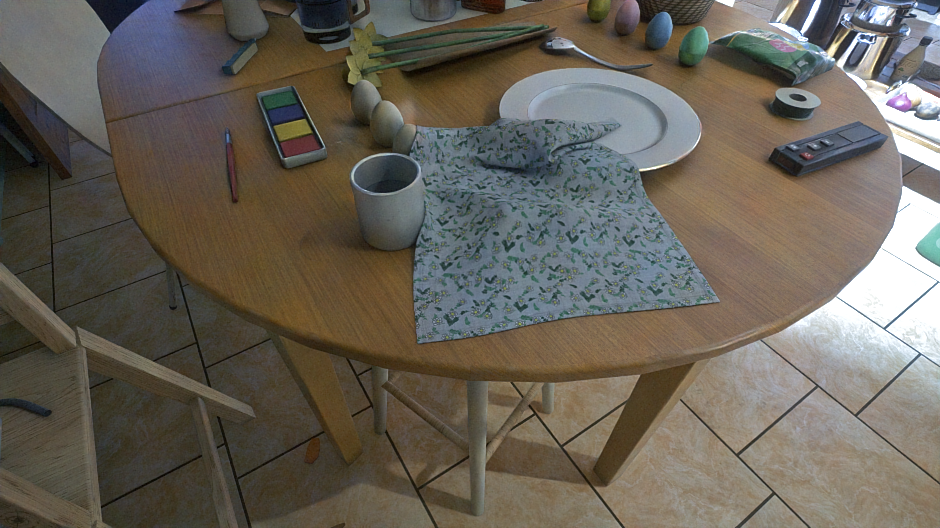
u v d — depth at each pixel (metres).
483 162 0.585
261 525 0.978
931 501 1.012
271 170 0.586
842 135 0.612
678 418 1.140
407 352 0.407
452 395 1.180
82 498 0.493
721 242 0.501
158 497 1.014
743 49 0.769
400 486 1.031
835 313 1.357
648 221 0.516
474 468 0.855
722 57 0.812
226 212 0.532
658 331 0.423
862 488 1.030
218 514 0.760
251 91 0.725
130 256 1.505
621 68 0.771
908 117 1.643
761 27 0.904
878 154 0.614
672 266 0.475
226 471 1.052
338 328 0.424
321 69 0.776
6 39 0.922
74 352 0.614
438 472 1.052
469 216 0.506
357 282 0.461
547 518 0.989
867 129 0.623
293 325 0.426
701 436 1.109
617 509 1.001
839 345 1.282
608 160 0.556
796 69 0.726
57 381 0.585
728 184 0.569
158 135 0.640
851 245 0.498
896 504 1.008
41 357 0.609
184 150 0.615
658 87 0.690
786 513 0.996
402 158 0.479
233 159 0.593
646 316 0.434
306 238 0.503
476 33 0.856
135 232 1.581
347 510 0.998
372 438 1.104
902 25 1.805
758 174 0.583
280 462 1.066
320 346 0.423
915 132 1.643
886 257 1.510
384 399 0.991
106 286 1.419
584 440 1.103
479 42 0.847
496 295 0.448
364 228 0.480
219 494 0.781
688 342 0.415
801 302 0.446
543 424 1.130
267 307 0.440
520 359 0.403
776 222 0.523
